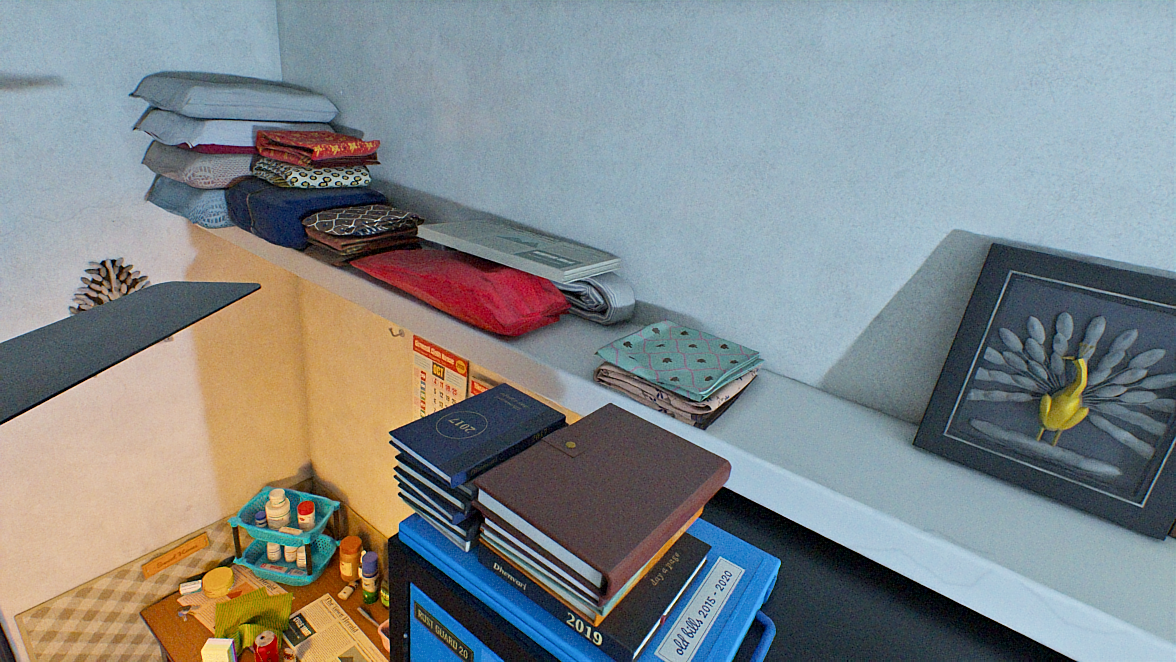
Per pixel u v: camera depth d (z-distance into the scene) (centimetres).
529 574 59.6
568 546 53.1
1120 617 58.9
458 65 133.0
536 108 122.8
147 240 163.1
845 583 71.3
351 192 144.4
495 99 128.9
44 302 149.2
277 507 204.1
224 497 207.3
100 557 179.9
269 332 201.1
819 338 98.9
